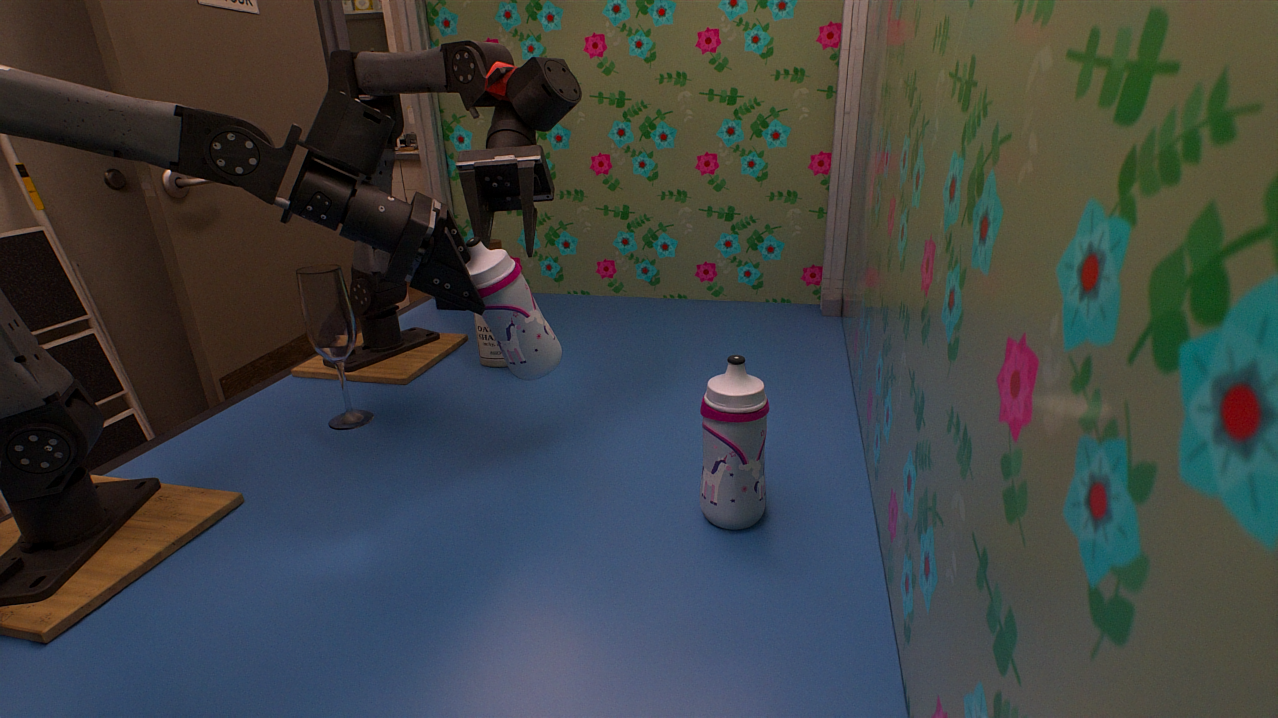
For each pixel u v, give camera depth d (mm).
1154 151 182
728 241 1347
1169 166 174
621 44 1251
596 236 1405
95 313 1845
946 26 468
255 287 2151
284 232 2281
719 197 1318
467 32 1305
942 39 479
